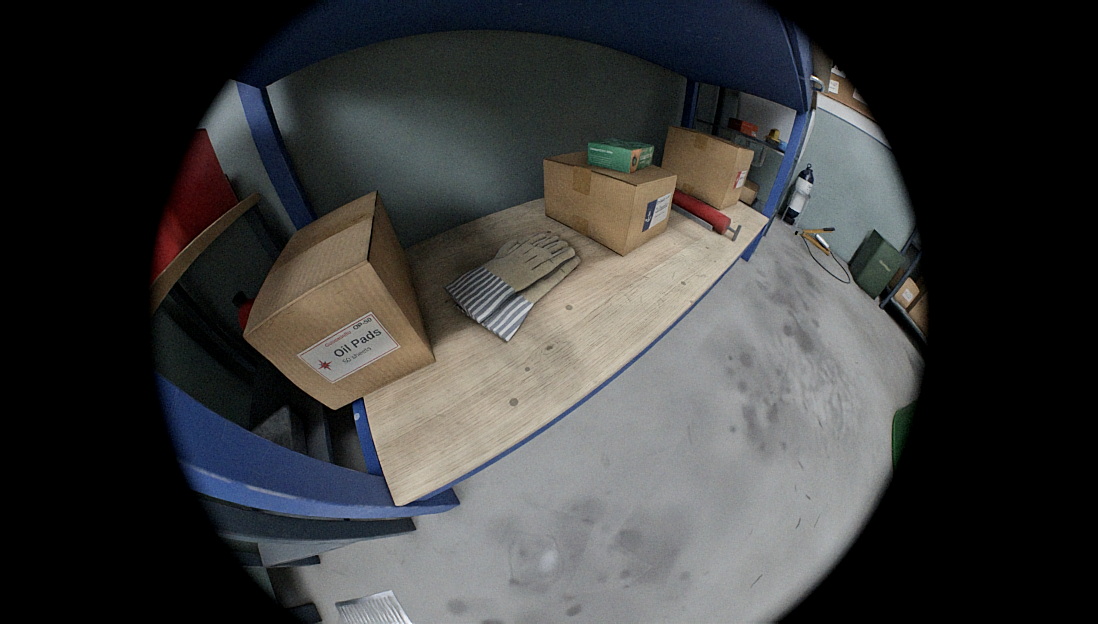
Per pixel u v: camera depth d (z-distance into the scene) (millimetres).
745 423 436
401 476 222
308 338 189
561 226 566
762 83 285
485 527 351
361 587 213
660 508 352
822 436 341
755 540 243
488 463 293
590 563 295
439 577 269
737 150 497
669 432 458
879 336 482
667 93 697
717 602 173
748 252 842
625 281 425
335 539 153
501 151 582
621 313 375
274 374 380
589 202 461
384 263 243
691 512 332
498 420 273
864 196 585
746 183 878
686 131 609
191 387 157
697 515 325
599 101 608
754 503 303
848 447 278
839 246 960
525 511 375
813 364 496
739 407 466
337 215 297
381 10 103
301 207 299
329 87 233
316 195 366
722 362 558
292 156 274
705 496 348
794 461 332
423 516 356
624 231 434
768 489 313
